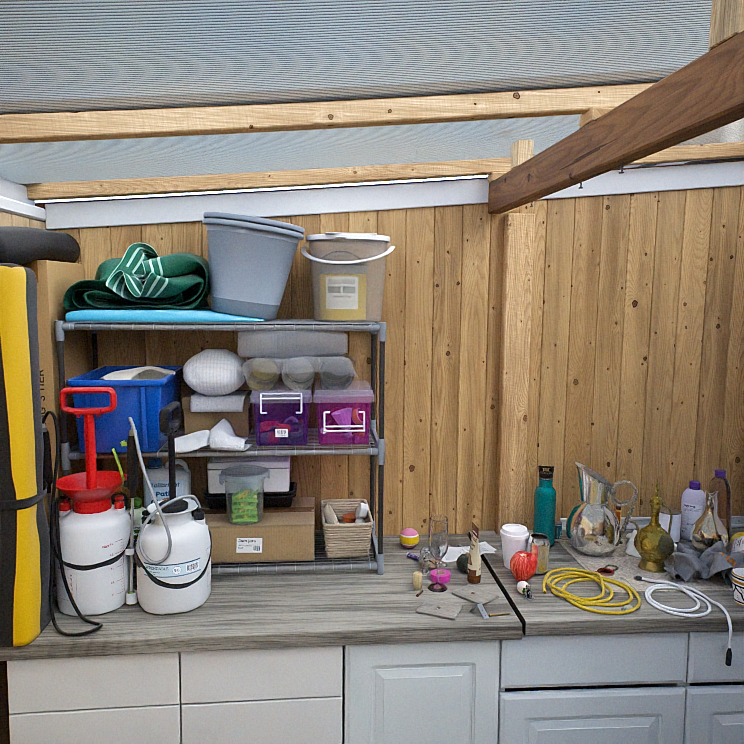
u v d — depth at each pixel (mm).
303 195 2271
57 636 1746
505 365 2364
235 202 2256
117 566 1868
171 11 935
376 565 2111
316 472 2403
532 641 1846
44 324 1948
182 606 1855
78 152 1765
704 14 1100
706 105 1040
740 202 2412
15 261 1752
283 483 2240
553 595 1966
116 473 1973
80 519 1838
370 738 1845
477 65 1264
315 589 2012
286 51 1118
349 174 2229
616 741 1902
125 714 1776
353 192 2284
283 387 2357
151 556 1831
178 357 2316
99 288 2040
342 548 2136
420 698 1839
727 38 994
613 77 1417
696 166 2369
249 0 915
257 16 970
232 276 2007
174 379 2165
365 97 1423
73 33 991
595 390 2452
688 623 1851
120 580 1881
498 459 2429
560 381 2437
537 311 2399
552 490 2308
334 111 1421
